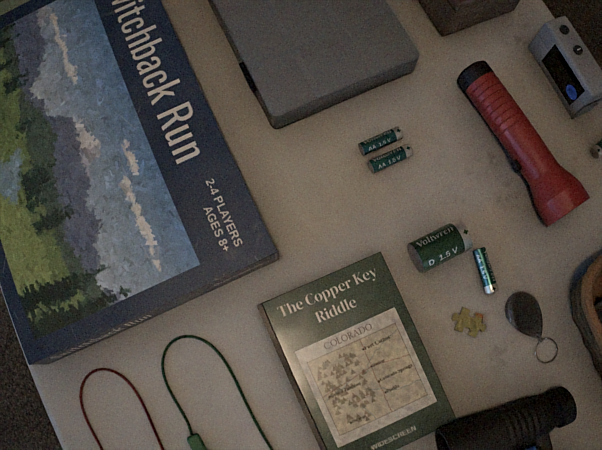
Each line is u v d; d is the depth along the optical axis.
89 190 0.544
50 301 0.517
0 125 0.561
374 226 0.596
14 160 0.551
